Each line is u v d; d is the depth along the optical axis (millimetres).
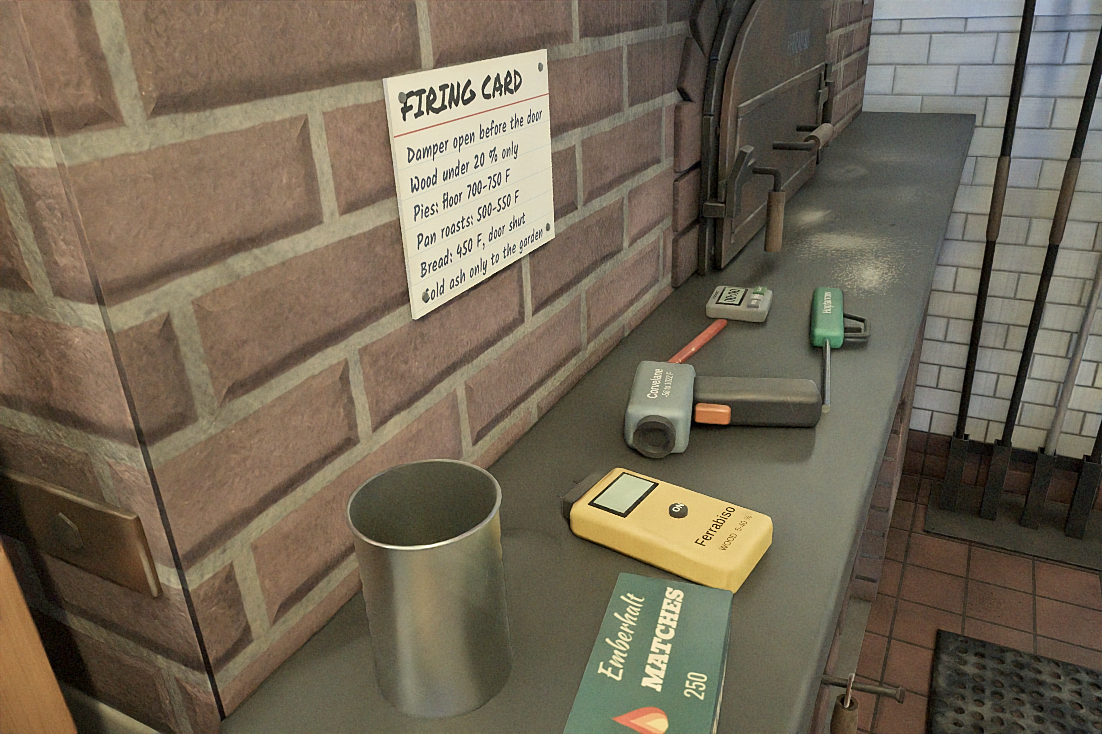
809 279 1025
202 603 418
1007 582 2106
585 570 537
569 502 574
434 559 392
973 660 1863
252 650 455
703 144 984
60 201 328
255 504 440
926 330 2389
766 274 1050
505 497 618
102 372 364
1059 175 2085
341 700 448
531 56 614
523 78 608
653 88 852
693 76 927
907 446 2554
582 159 729
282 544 463
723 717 426
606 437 693
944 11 2054
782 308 941
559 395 765
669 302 975
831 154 1714
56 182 325
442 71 519
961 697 1782
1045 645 1907
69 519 426
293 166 426
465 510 463
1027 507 2264
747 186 1109
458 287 575
